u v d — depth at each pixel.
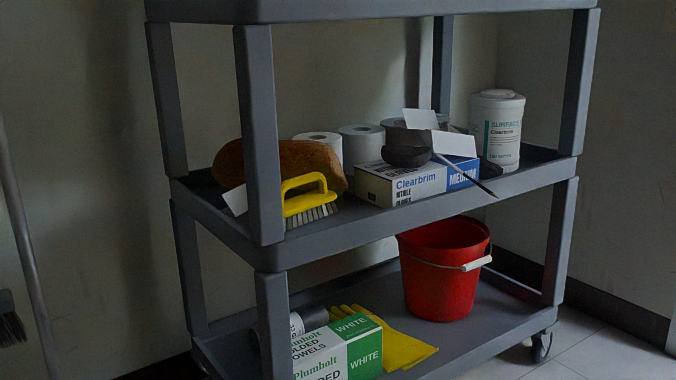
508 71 1.734
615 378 1.396
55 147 1.092
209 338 1.328
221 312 1.420
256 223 0.805
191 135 1.246
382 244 1.690
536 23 1.614
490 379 1.405
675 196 1.390
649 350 1.502
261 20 0.715
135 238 1.236
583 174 1.592
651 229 1.460
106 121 1.134
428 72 1.609
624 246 1.534
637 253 1.507
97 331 1.243
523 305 1.440
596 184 1.565
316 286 1.484
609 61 1.457
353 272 1.555
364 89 1.492
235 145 1.097
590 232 1.613
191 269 1.220
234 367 1.226
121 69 1.123
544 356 1.482
